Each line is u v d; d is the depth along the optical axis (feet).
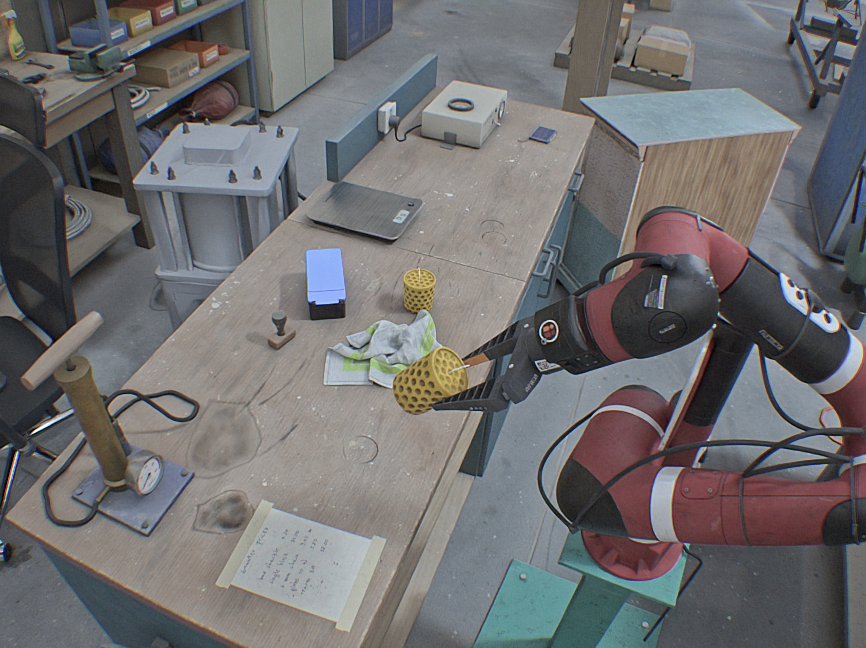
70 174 10.956
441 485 5.386
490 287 5.118
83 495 3.478
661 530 2.838
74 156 10.830
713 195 8.380
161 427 3.935
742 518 2.581
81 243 9.197
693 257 2.156
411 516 3.572
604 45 12.693
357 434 3.986
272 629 3.036
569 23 20.366
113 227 9.529
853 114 10.463
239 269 5.150
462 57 17.261
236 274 5.101
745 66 18.649
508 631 5.904
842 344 2.475
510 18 20.343
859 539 2.347
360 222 5.540
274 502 3.591
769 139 8.098
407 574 4.767
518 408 8.085
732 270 2.461
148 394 4.092
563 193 6.269
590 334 2.254
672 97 8.523
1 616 5.615
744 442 2.544
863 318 9.391
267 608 3.118
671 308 2.074
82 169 10.972
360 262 5.284
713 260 2.459
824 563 6.470
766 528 2.529
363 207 5.718
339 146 5.986
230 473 3.718
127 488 3.528
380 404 4.176
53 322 6.190
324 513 3.558
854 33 19.913
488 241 5.586
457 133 6.801
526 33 19.222
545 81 16.258
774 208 12.161
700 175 8.050
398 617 5.693
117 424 3.561
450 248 5.483
